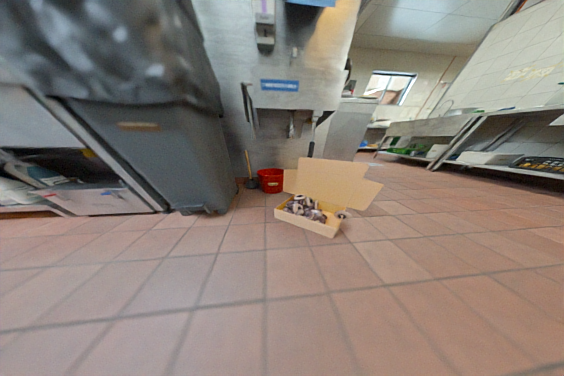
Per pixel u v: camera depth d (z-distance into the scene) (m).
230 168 0.840
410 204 0.917
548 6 1.285
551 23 1.277
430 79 3.108
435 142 2.218
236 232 0.637
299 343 0.298
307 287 0.408
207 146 0.524
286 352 0.285
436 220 0.744
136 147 0.455
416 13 1.895
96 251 0.526
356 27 2.149
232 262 0.486
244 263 0.483
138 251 0.527
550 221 0.745
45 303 0.363
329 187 0.697
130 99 0.344
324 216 0.736
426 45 2.553
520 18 1.425
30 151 0.886
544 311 0.359
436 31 2.213
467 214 0.805
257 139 0.982
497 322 0.335
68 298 0.375
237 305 0.363
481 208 0.874
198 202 0.646
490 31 1.615
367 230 0.659
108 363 0.269
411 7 1.808
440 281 0.430
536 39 1.351
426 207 0.880
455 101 1.953
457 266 0.479
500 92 1.578
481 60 1.696
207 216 0.759
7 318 0.333
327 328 0.322
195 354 0.281
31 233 0.617
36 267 0.462
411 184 1.304
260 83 0.529
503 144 1.584
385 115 3.578
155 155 0.482
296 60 0.708
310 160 0.655
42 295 0.381
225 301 0.372
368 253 0.529
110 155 0.512
